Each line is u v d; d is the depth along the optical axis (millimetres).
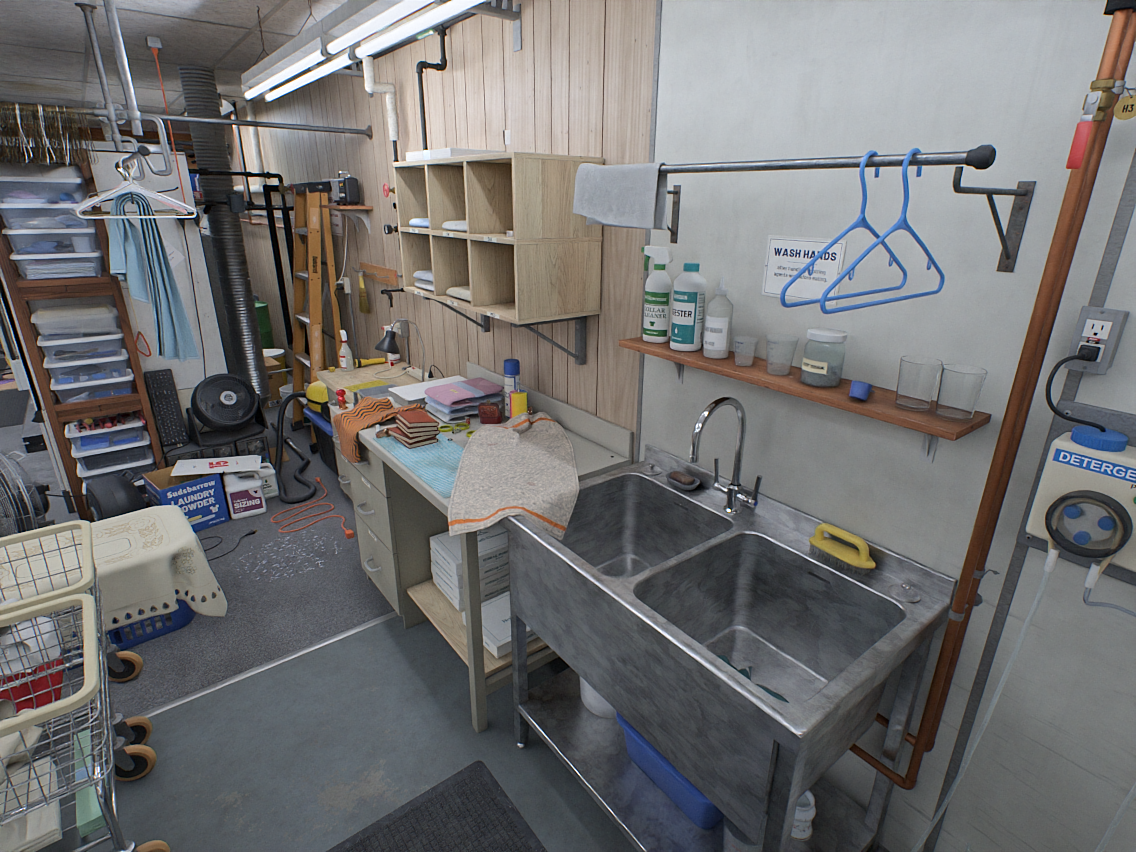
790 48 1380
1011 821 1347
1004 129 1099
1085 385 1083
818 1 1310
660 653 1268
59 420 3055
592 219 1601
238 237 4105
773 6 1391
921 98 1193
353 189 3504
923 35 1169
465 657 2140
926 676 1434
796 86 1387
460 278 2368
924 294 1107
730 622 1702
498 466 2026
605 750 1787
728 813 1200
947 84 1154
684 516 1826
